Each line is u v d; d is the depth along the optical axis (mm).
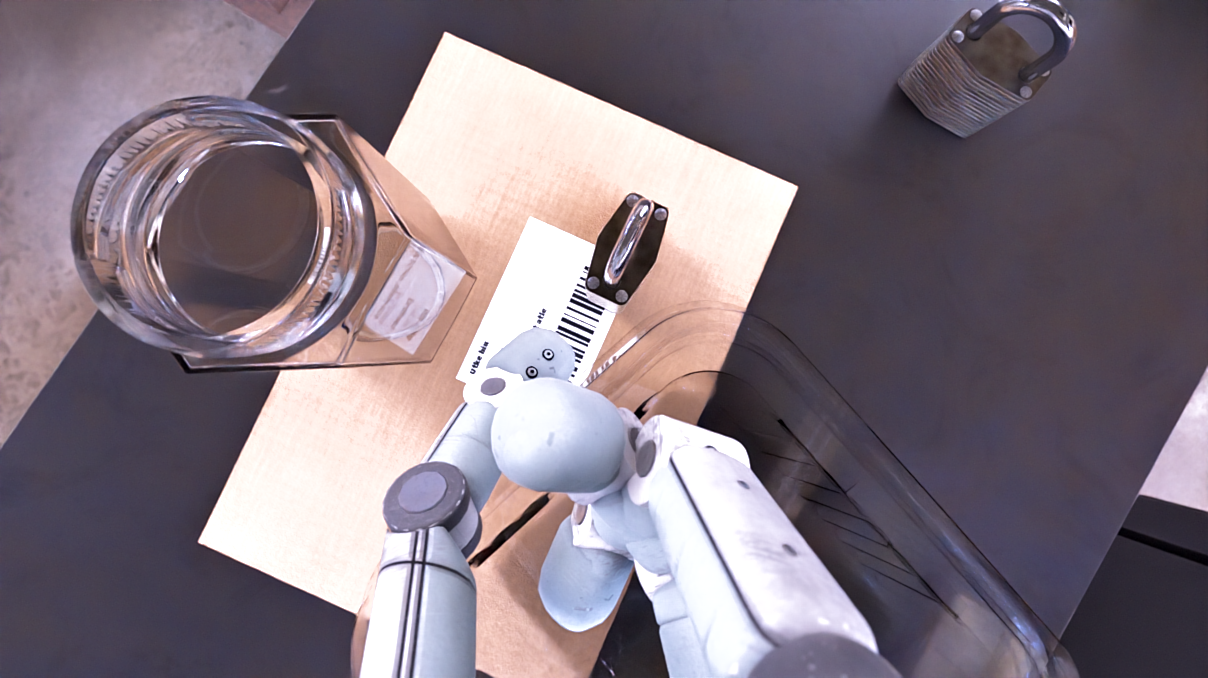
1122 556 491
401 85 227
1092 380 224
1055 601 218
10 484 215
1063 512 220
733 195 223
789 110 229
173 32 987
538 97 224
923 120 230
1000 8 181
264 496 212
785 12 232
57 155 969
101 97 977
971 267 226
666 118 228
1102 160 230
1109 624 448
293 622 213
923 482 220
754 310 223
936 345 224
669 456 92
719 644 62
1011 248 227
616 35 230
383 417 215
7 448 216
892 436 221
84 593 212
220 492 216
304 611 213
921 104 226
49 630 211
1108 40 233
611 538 114
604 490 106
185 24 988
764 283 224
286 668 212
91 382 218
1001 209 228
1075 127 230
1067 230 227
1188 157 230
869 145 229
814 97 230
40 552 213
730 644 60
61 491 215
